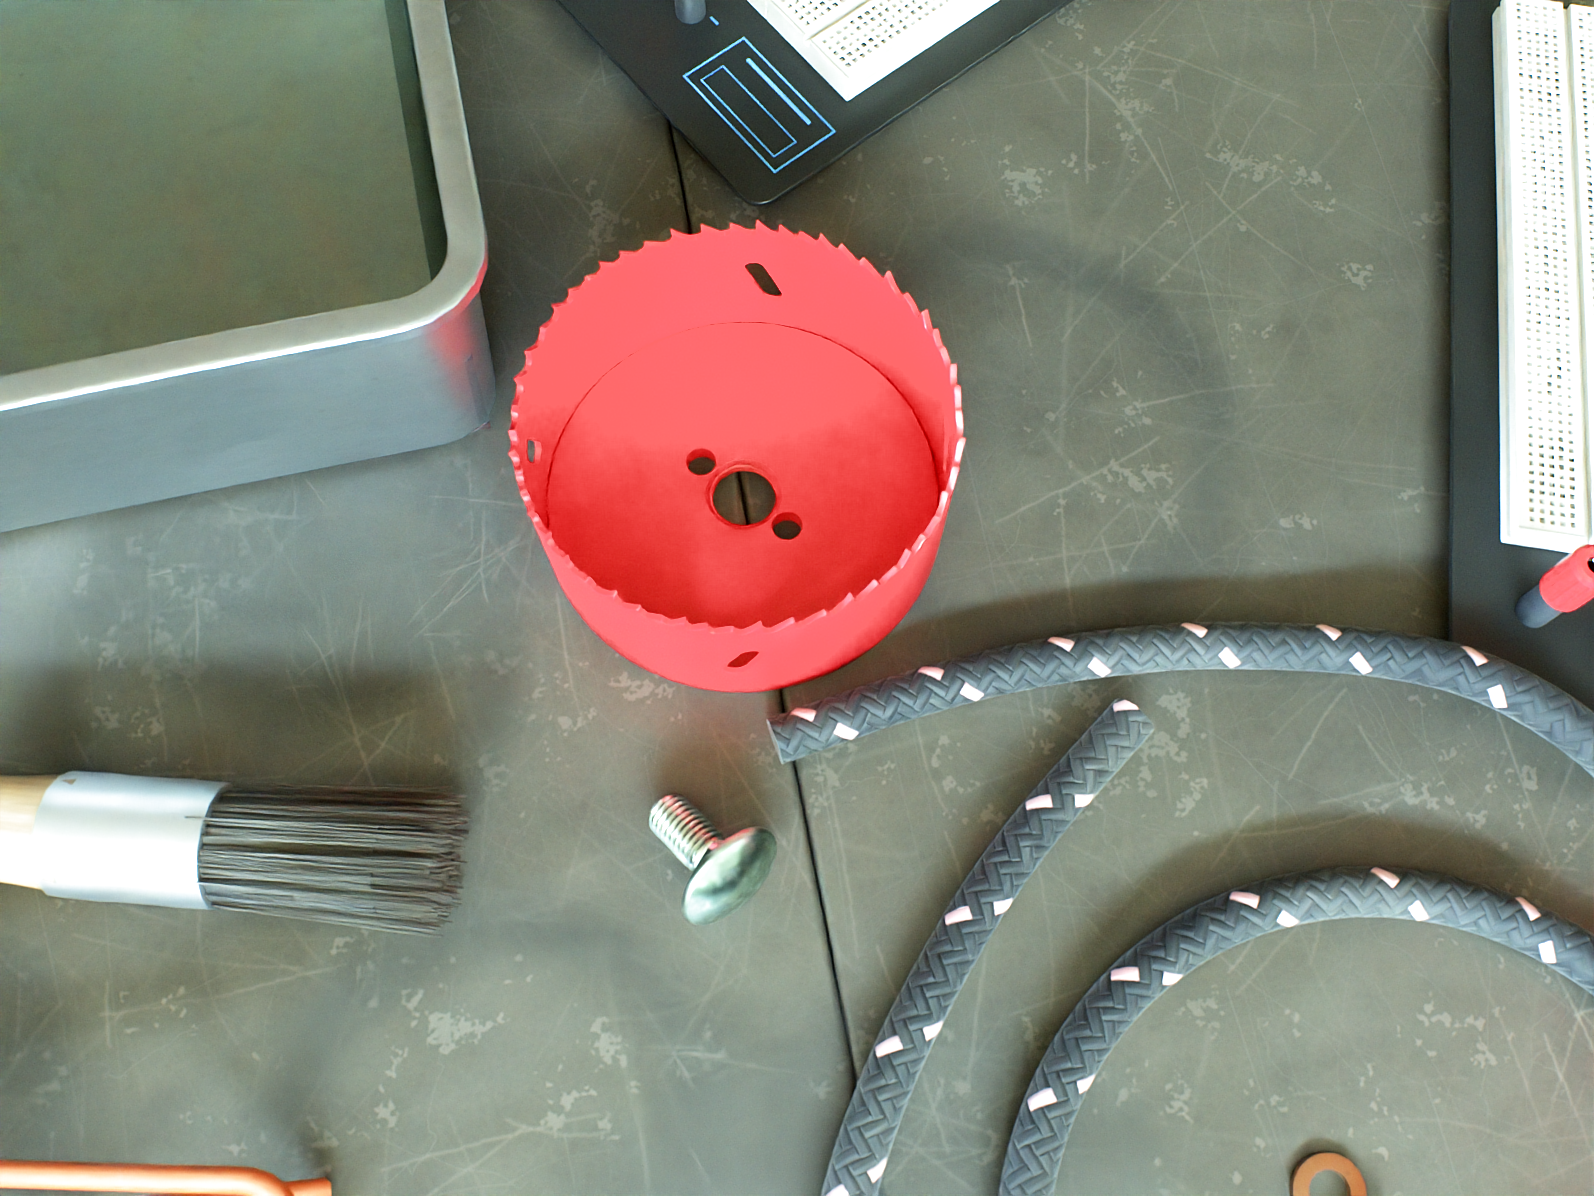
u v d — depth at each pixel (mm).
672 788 311
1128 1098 291
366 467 335
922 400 326
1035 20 371
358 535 329
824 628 287
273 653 320
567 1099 289
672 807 299
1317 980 299
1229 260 357
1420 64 378
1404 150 369
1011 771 313
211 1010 294
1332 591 328
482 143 365
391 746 313
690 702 317
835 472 331
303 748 313
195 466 313
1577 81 358
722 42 368
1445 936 302
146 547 328
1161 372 346
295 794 292
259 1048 292
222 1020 294
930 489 329
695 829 295
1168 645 312
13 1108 287
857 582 322
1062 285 354
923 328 304
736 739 315
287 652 320
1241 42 379
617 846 306
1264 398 344
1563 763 315
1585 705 312
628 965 298
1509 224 344
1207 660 313
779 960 299
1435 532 333
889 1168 286
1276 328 351
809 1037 294
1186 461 338
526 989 296
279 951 298
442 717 315
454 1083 290
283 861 280
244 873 281
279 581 326
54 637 320
